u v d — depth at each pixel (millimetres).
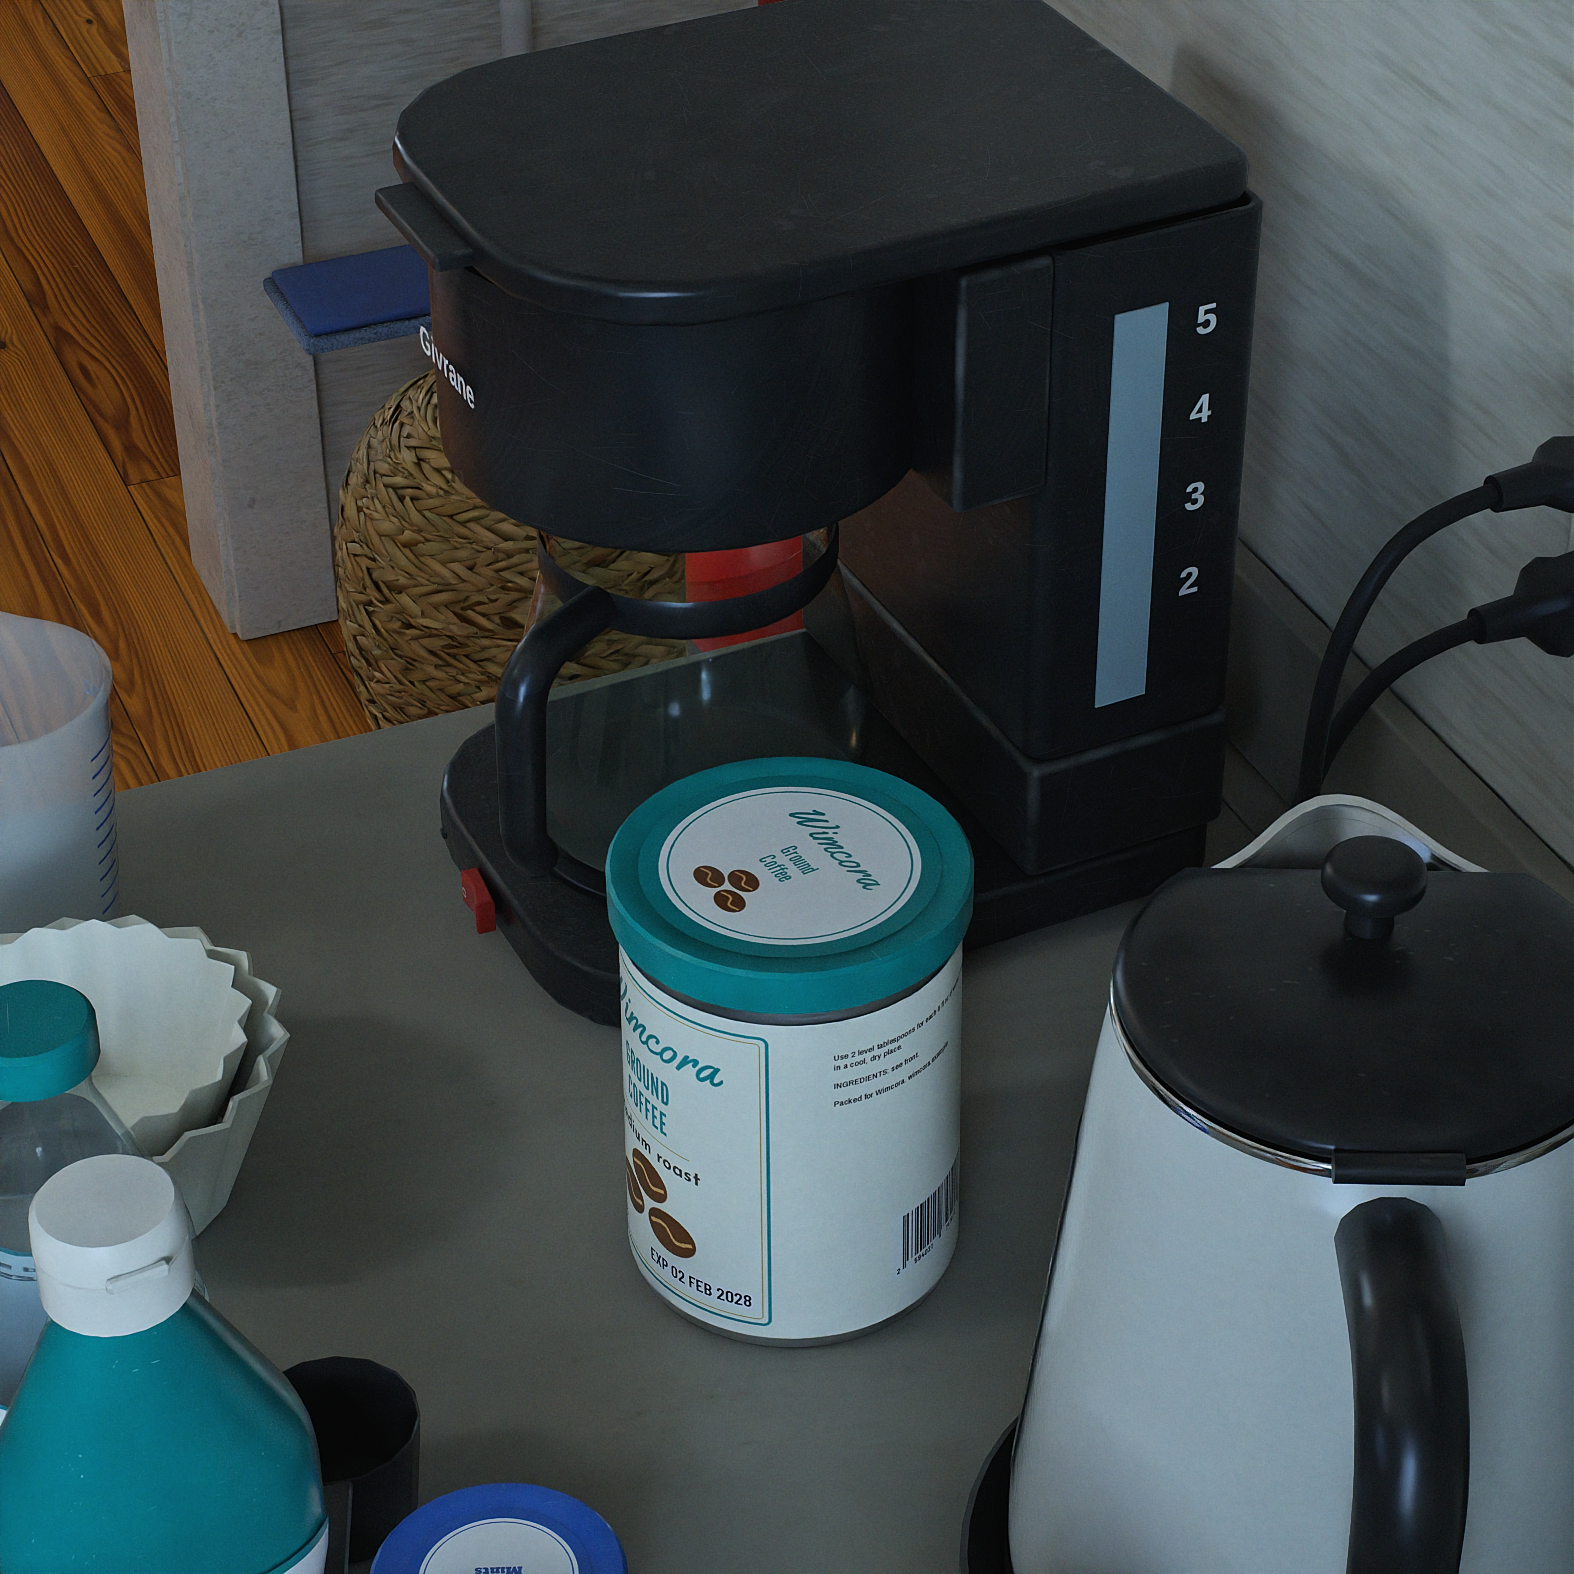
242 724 2871
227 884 1209
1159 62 1229
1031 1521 894
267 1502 803
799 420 1032
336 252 2822
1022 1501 901
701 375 1013
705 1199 1000
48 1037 823
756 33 1119
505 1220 1072
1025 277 1029
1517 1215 785
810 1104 972
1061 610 1104
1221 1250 797
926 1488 983
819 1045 961
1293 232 1169
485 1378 1019
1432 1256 761
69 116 3799
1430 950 815
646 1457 993
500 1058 1134
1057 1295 867
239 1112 1037
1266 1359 804
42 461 3212
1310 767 1001
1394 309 1120
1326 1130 773
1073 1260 851
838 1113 976
